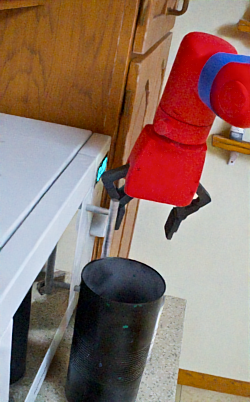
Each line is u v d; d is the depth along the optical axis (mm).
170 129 658
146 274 667
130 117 885
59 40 826
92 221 827
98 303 589
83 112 867
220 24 1517
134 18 794
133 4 785
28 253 480
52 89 860
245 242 1779
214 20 1515
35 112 880
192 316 1927
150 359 799
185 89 632
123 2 787
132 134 989
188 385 2046
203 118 652
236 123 587
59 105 869
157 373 771
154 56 1060
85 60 833
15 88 869
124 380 635
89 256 902
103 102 855
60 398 690
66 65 841
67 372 681
